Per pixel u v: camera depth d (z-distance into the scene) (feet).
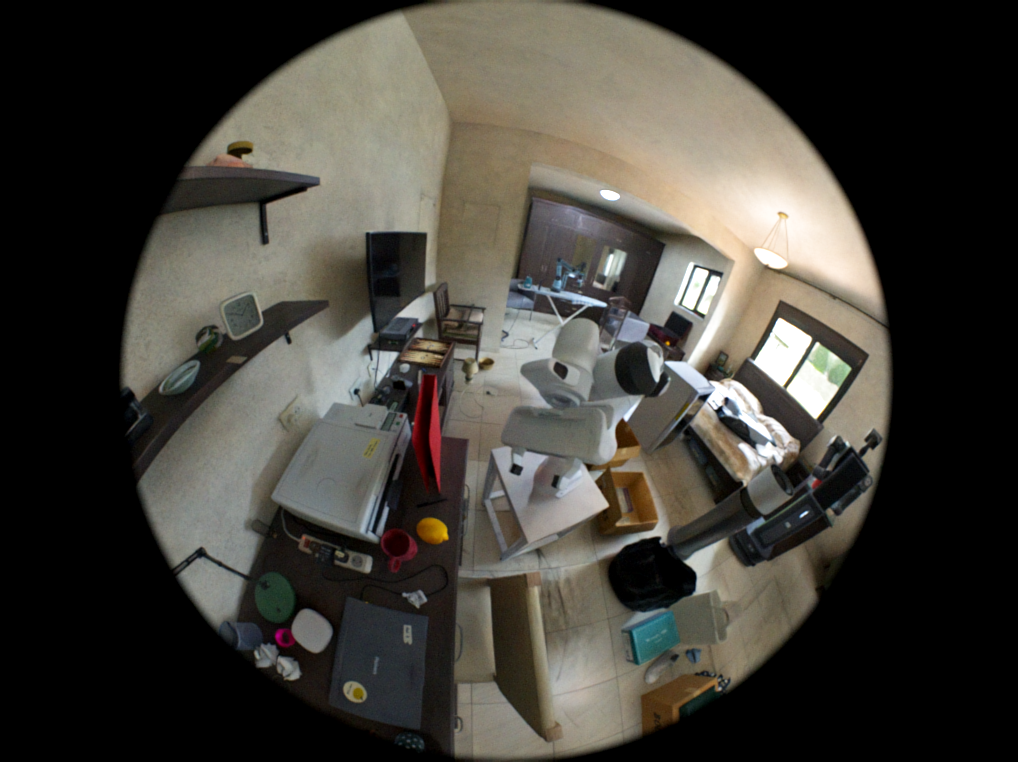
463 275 7.602
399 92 1.439
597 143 4.206
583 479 2.780
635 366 1.040
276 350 1.496
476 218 6.327
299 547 1.080
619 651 1.691
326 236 1.824
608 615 2.364
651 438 5.882
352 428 1.954
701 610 1.624
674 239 11.056
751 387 7.333
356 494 1.427
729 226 5.297
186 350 0.493
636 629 1.842
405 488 2.047
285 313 1.209
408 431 2.482
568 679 1.353
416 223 4.513
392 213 3.229
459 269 7.450
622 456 4.840
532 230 12.166
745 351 8.127
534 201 10.955
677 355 11.636
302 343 1.898
